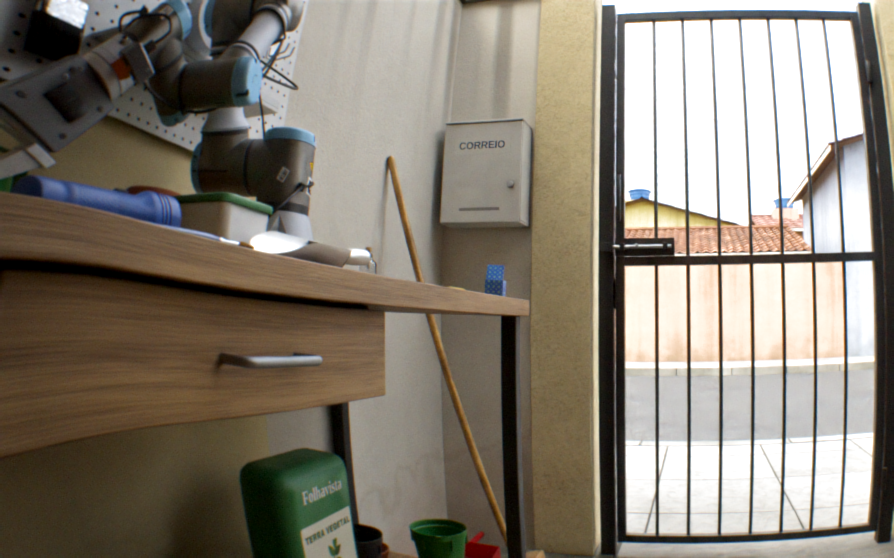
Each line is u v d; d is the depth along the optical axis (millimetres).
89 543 571
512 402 1279
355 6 1465
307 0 1198
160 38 479
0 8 489
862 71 2083
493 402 2010
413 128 1878
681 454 3664
